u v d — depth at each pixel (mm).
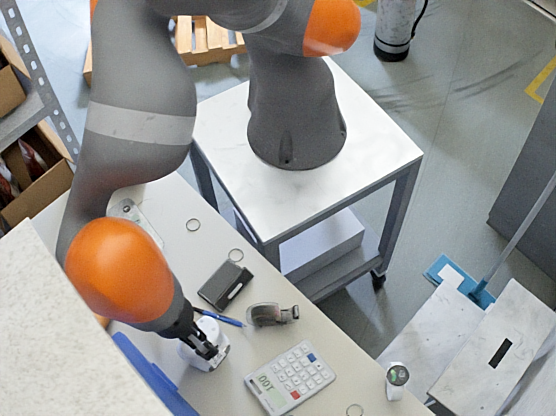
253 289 1023
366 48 2491
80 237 599
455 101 2280
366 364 928
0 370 399
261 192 1155
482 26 2607
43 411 380
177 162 594
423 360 1400
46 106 1046
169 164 583
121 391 394
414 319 1472
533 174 1553
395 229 1478
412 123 2210
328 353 944
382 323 1726
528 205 1658
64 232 638
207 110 1297
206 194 1570
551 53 2495
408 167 1211
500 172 2052
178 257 1067
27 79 1104
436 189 2017
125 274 569
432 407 1220
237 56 2487
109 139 544
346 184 1158
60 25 2775
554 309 1636
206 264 1057
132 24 548
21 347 413
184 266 1056
